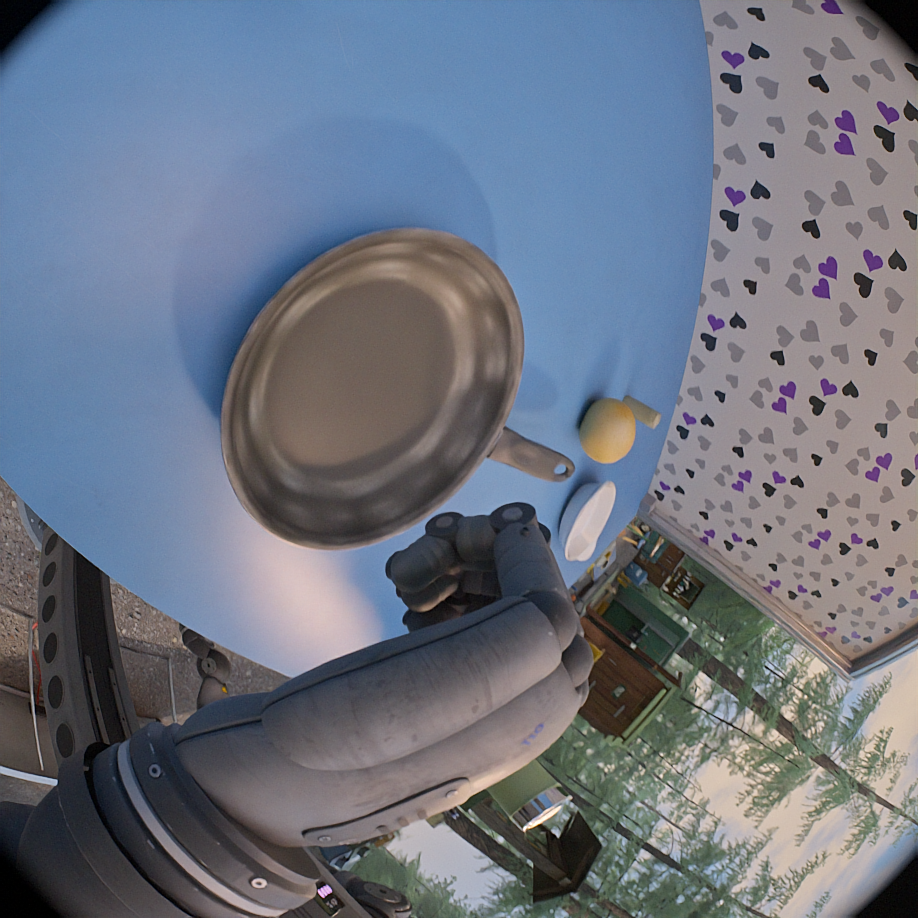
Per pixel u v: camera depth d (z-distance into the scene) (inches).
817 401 18.52
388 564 4.36
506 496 17.75
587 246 12.30
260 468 8.13
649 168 12.01
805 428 20.38
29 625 21.09
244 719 2.19
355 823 2.01
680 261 17.97
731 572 33.58
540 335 13.26
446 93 6.21
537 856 67.40
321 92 4.79
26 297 3.10
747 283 18.94
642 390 22.89
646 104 9.70
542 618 2.88
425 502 11.69
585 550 27.50
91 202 3.26
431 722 2.37
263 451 8.22
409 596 5.15
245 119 4.32
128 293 4.77
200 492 7.90
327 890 7.28
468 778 2.56
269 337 6.90
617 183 11.39
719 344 23.69
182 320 5.84
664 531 39.28
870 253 9.90
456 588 5.59
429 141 6.86
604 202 11.56
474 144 7.53
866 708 223.24
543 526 5.14
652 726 562.19
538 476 14.24
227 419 6.09
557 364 14.91
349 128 5.67
